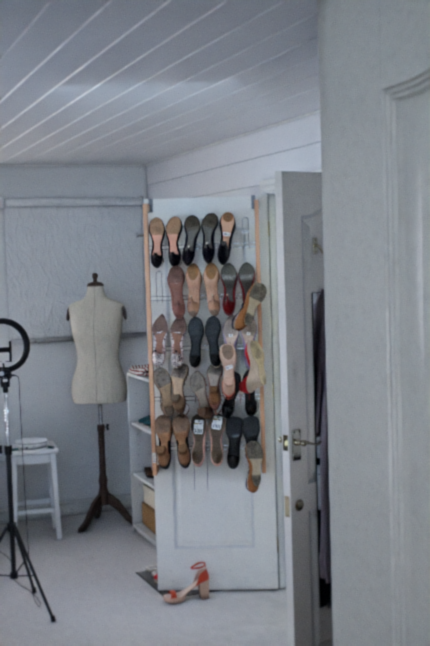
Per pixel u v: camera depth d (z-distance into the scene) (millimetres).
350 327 979
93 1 2544
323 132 1079
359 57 933
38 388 6875
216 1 2583
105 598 5246
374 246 925
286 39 3070
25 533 6547
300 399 3733
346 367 992
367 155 929
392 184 897
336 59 977
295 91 4066
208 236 5021
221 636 4672
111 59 3292
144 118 4714
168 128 5110
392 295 906
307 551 3781
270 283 5215
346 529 1011
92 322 6497
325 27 1063
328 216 1079
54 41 2994
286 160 4962
